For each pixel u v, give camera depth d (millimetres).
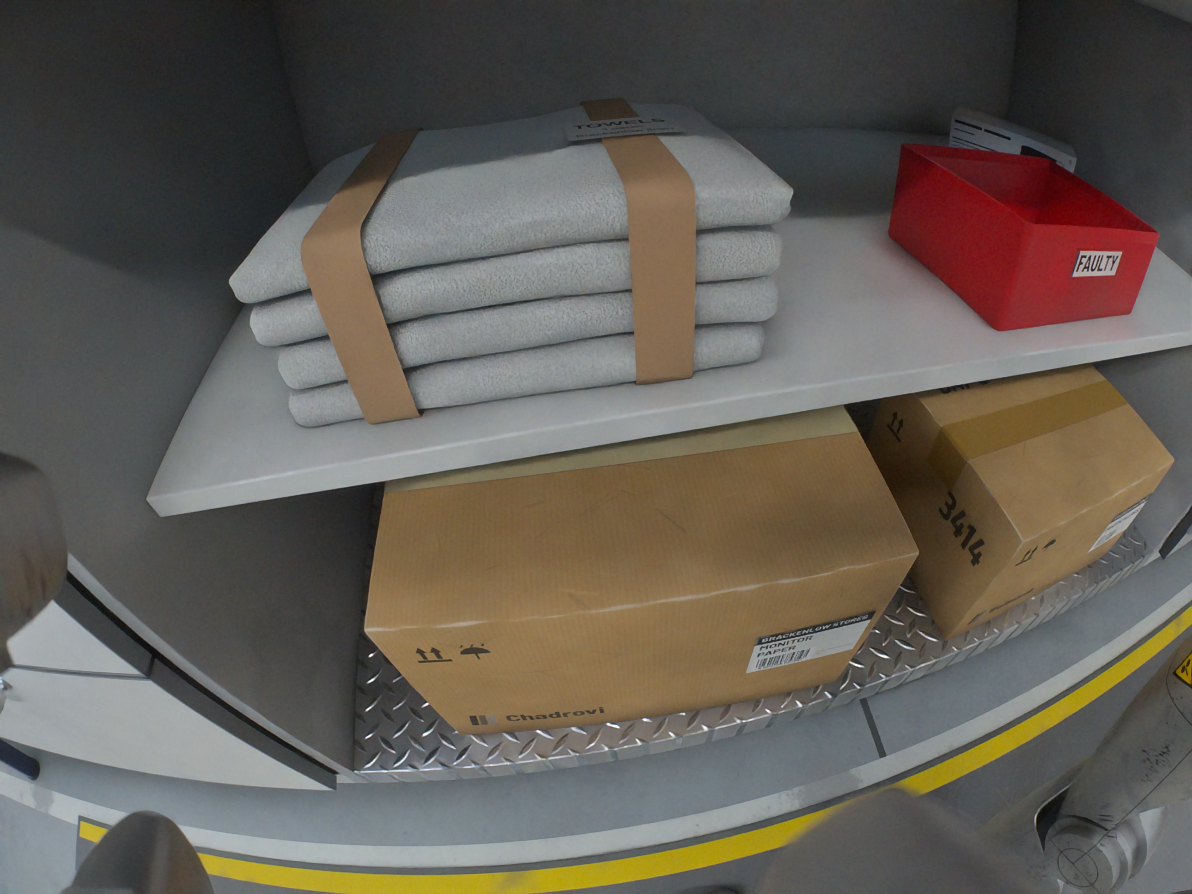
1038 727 559
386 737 540
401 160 327
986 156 404
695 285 297
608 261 273
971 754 563
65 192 222
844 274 408
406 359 298
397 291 270
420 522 429
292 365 291
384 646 384
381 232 250
